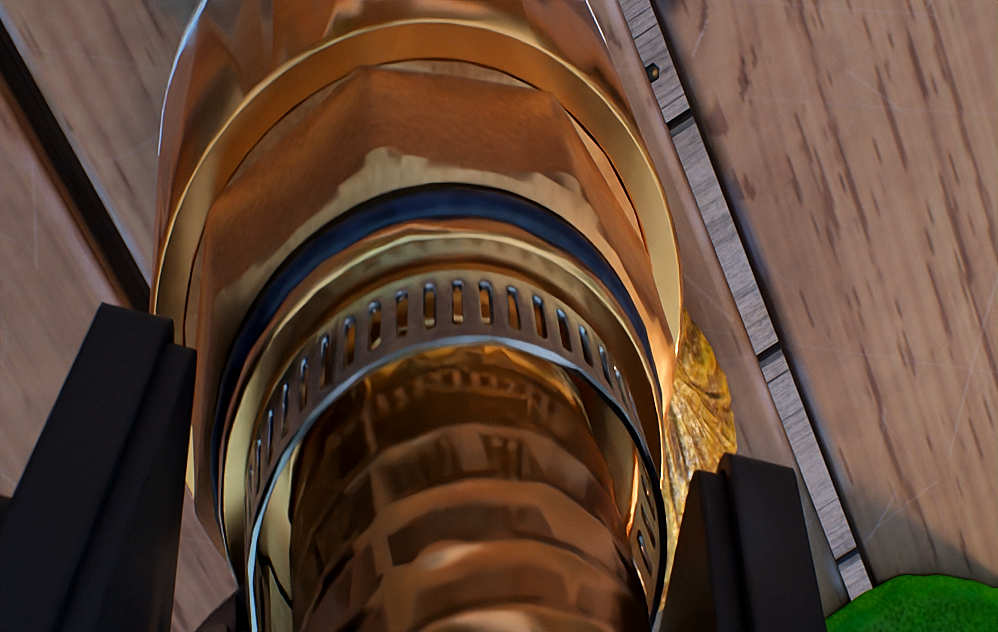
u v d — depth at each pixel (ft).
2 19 0.695
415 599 0.353
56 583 0.325
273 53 0.469
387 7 0.466
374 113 0.446
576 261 0.431
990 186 0.792
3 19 0.695
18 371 0.753
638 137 0.485
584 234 0.445
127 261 0.785
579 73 0.475
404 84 0.461
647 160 0.488
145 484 0.364
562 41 0.481
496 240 0.421
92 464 0.357
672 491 0.758
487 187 0.435
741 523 0.394
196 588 0.808
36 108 0.744
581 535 0.376
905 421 0.834
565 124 0.471
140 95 0.714
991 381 0.833
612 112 0.480
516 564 0.357
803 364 0.814
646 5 3.370
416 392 0.404
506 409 0.402
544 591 0.354
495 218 0.429
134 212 0.733
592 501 0.394
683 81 0.762
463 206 0.427
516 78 0.473
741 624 0.371
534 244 0.425
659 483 0.420
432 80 0.466
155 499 0.380
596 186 0.470
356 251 0.420
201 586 0.808
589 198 0.448
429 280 0.415
